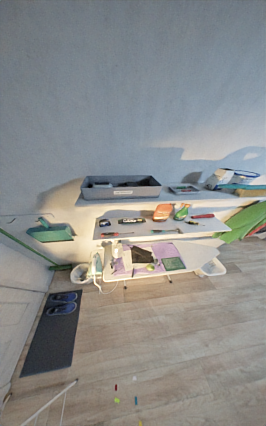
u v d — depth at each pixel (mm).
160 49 289
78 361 982
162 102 367
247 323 1216
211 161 555
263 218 811
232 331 1162
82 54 281
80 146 439
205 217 823
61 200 638
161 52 292
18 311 1019
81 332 1126
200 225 769
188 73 326
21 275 1074
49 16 241
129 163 515
